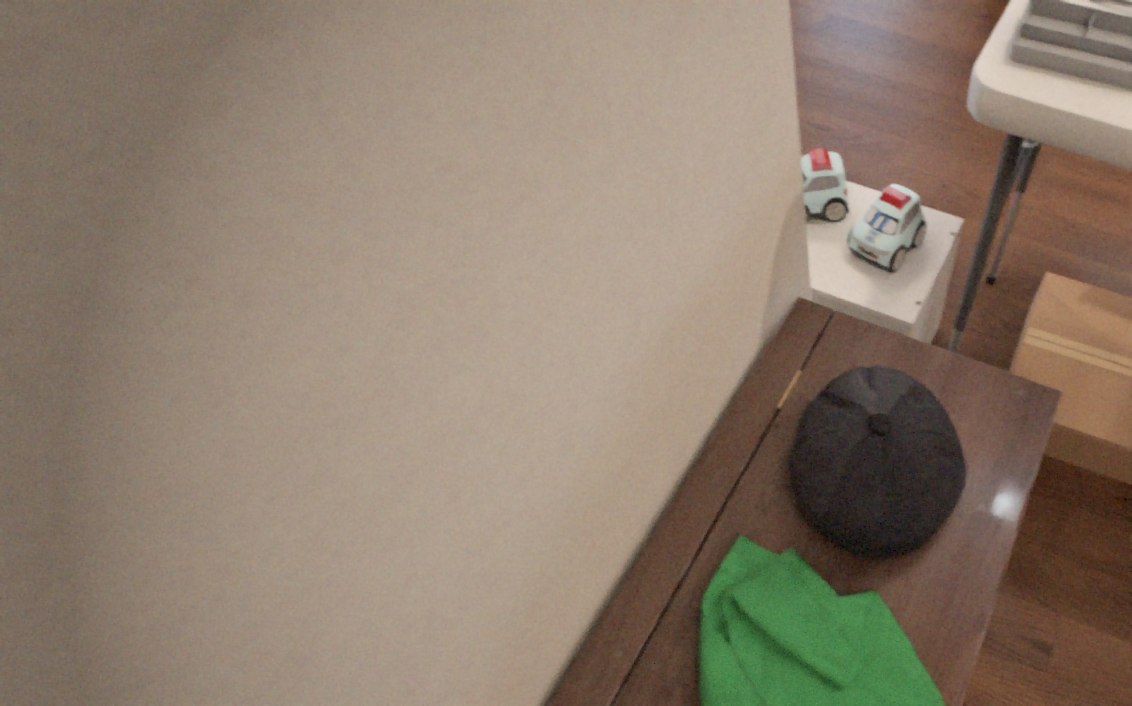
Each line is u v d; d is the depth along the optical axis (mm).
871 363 789
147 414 235
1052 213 1575
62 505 221
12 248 188
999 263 1401
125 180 206
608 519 606
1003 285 1462
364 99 264
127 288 216
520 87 333
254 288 252
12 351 196
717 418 773
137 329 223
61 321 204
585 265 435
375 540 355
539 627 561
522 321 399
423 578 402
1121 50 617
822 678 613
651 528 711
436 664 446
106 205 204
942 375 785
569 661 643
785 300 843
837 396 666
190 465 254
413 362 334
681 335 605
